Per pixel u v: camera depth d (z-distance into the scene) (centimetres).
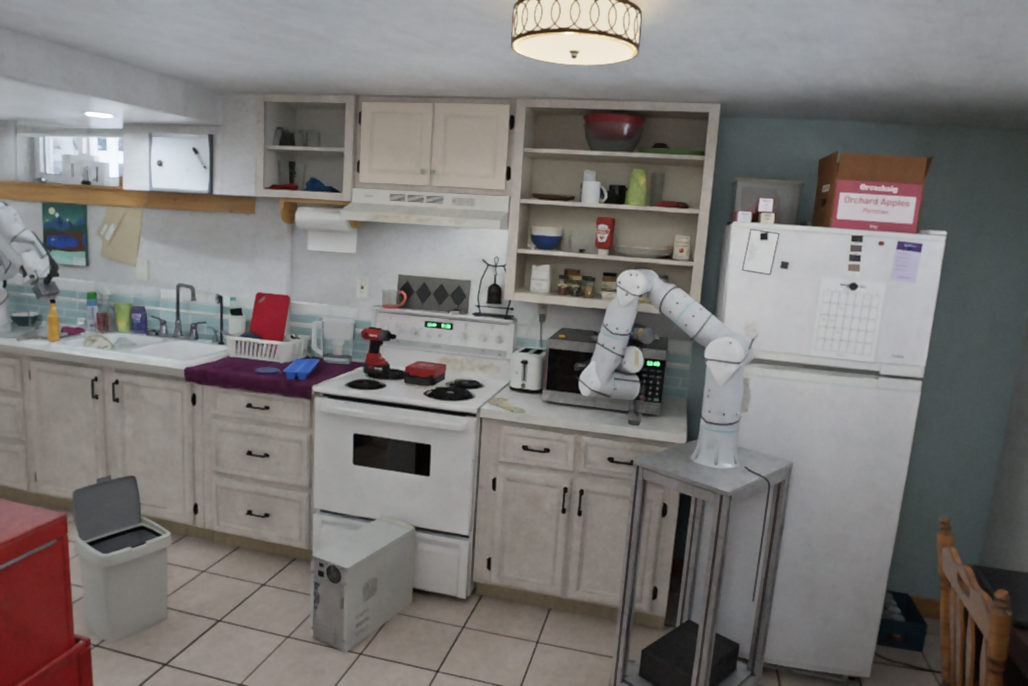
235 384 320.3
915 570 321.0
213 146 341.7
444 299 355.9
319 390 309.1
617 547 291.5
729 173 316.3
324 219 336.3
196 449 338.2
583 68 238.9
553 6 153.9
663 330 333.8
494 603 313.2
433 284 357.1
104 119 338.6
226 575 320.6
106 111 307.3
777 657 267.0
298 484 324.4
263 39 225.0
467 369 354.0
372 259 365.2
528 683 259.1
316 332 378.3
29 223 417.2
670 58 216.7
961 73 205.7
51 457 360.8
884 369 243.6
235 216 381.4
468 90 293.3
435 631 288.5
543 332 347.2
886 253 237.7
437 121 313.3
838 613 259.6
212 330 394.4
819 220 267.0
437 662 268.0
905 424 245.5
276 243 372.0
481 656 273.7
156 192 389.4
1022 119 264.8
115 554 258.5
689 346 330.9
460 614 302.5
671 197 323.5
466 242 351.4
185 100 312.1
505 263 348.0
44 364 351.9
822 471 253.0
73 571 313.0
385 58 242.9
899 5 152.9
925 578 320.4
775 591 263.5
